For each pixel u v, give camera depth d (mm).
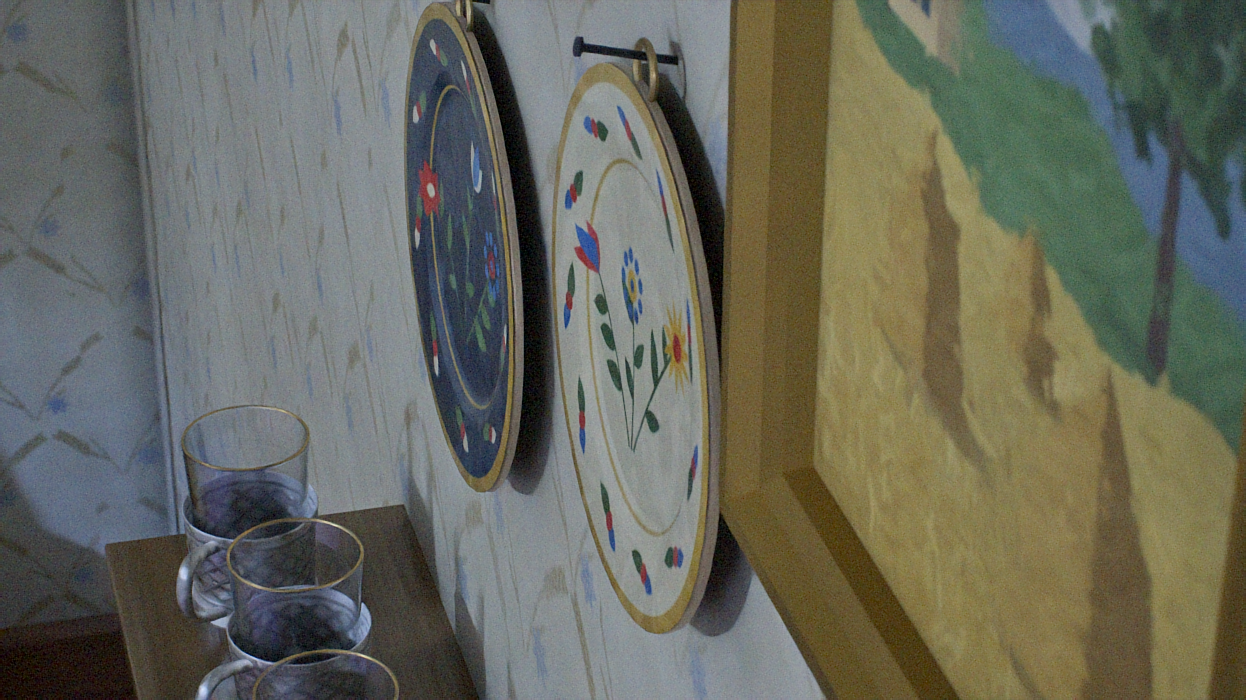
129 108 3184
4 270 3242
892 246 799
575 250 1145
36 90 3147
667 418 1056
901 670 811
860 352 837
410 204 1474
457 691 1584
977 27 717
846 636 849
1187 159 612
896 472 820
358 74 1698
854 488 859
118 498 3422
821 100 836
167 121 2840
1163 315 633
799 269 864
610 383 1130
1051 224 688
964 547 774
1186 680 647
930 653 812
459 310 1415
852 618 848
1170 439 638
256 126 2183
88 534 3436
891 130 787
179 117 2723
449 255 1425
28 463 3369
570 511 1294
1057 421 700
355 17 1682
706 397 980
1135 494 661
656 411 1070
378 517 1729
